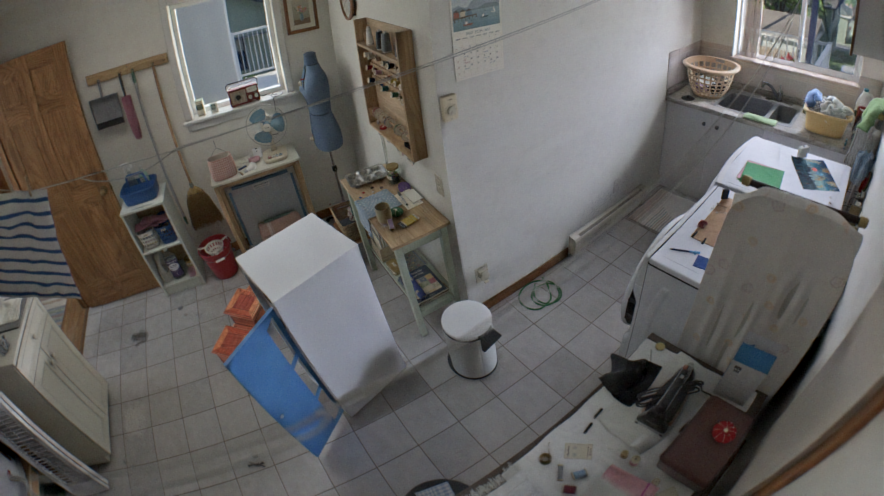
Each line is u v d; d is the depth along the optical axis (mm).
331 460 1216
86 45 1604
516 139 2135
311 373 1320
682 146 3224
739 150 2193
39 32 1300
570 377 1799
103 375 1112
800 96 2844
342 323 1461
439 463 1297
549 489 759
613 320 2168
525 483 778
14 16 1115
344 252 1474
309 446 1156
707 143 3030
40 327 704
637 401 981
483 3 1790
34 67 1234
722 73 2898
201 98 2354
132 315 1680
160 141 2113
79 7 1517
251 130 2622
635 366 1131
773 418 985
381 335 1680
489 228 2155
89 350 1217
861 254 1088
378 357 1664
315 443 1201
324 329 1372
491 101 1958
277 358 1144
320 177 3098
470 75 1830
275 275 1297
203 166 2380
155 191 1958
